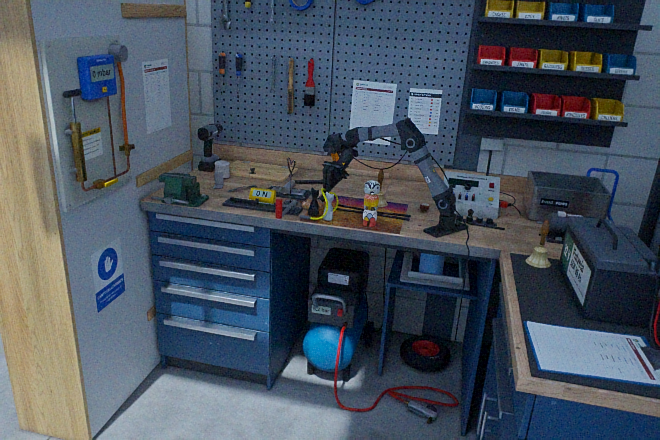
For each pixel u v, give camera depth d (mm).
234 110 2842
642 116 2425
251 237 2291
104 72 1903
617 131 2469
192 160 2769
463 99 2571
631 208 2573
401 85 2601
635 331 1514
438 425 2417
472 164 2667
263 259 2315
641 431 1281
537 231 2190
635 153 2484
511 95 2494
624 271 1489
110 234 2161
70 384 2113
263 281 2354
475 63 2447
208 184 2541
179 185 2194
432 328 3034
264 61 2715
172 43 2430
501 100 2447
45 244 1898
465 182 2392
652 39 2313
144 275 2456
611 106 2414
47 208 1841
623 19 2300
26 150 1779
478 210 2304
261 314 2417
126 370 2412
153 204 2291
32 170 1801
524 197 2476
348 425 2390
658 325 1550
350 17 2547
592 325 1533
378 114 2674
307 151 2847
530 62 2288
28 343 2088
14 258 1954
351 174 2805
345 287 2628
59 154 1794
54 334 2039
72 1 1784
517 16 2240
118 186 2143
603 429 1303
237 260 2347
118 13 2027
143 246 2416
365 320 2883
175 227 2362
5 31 1645
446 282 2544
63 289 1951
